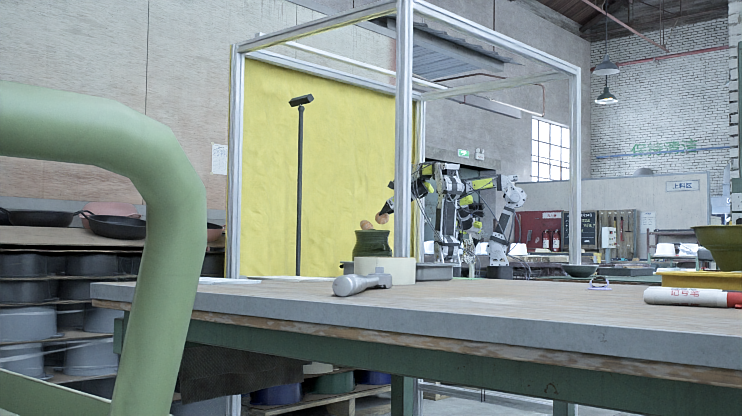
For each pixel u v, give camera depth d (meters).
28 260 2.598
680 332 0.566
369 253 2.904
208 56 5.057
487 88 3.611
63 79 4.279
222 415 3.205
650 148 17.239
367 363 0.837
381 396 4.529
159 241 0.287
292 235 3.268
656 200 13.417
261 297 0.902
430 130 13.232
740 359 0.537
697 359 0.557
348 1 11.666
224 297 0.951
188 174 0.281
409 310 0.745
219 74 5.124
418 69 8.268
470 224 3.095
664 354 0.573
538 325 0.647
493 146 14.824
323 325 0.831
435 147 13.335
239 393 1.496
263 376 1.547
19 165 4.079
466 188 3.038
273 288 1.088
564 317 0.668
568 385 0.672
